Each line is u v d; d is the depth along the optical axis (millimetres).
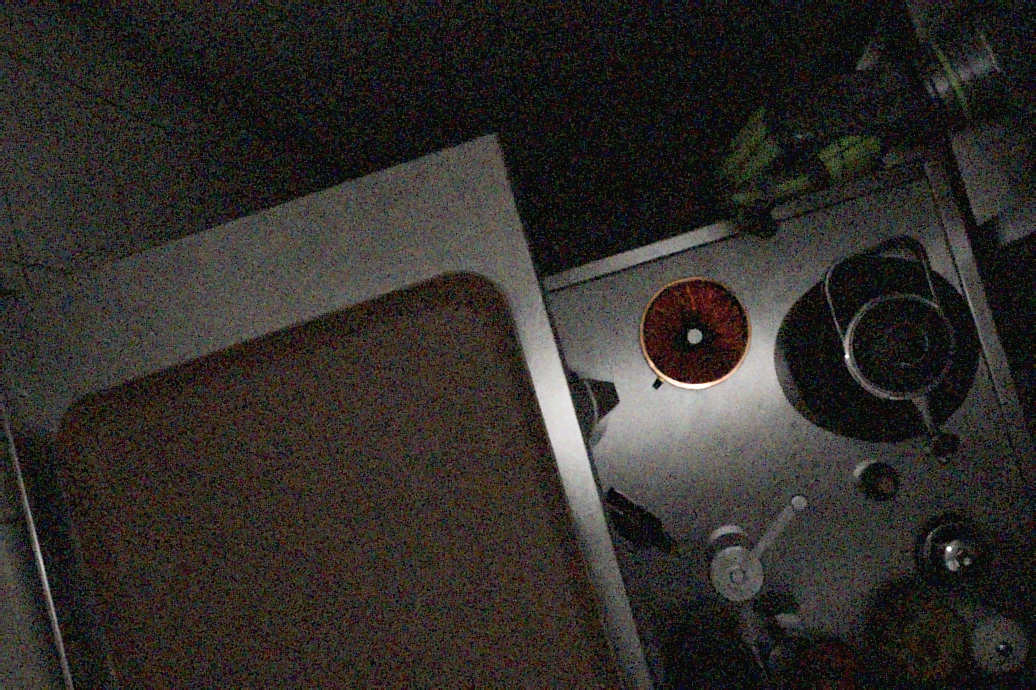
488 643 587
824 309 1008
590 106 1516
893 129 680
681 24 1289
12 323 626
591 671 577
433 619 592
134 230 836
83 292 635
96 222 781
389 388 600
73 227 747
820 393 1011
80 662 598
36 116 741
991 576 1179
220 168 1053
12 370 613
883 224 1209
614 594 579
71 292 636
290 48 1039
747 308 1230
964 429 1188
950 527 1154
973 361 995
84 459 622
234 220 621
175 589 616
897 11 1339
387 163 1507
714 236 1226
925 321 912
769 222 734
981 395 1187
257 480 611
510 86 1334
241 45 1002
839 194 1206
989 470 1183
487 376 591
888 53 1562
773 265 1227
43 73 768
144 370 627
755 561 1045
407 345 599
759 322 1227
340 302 609
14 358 619
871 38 1426
